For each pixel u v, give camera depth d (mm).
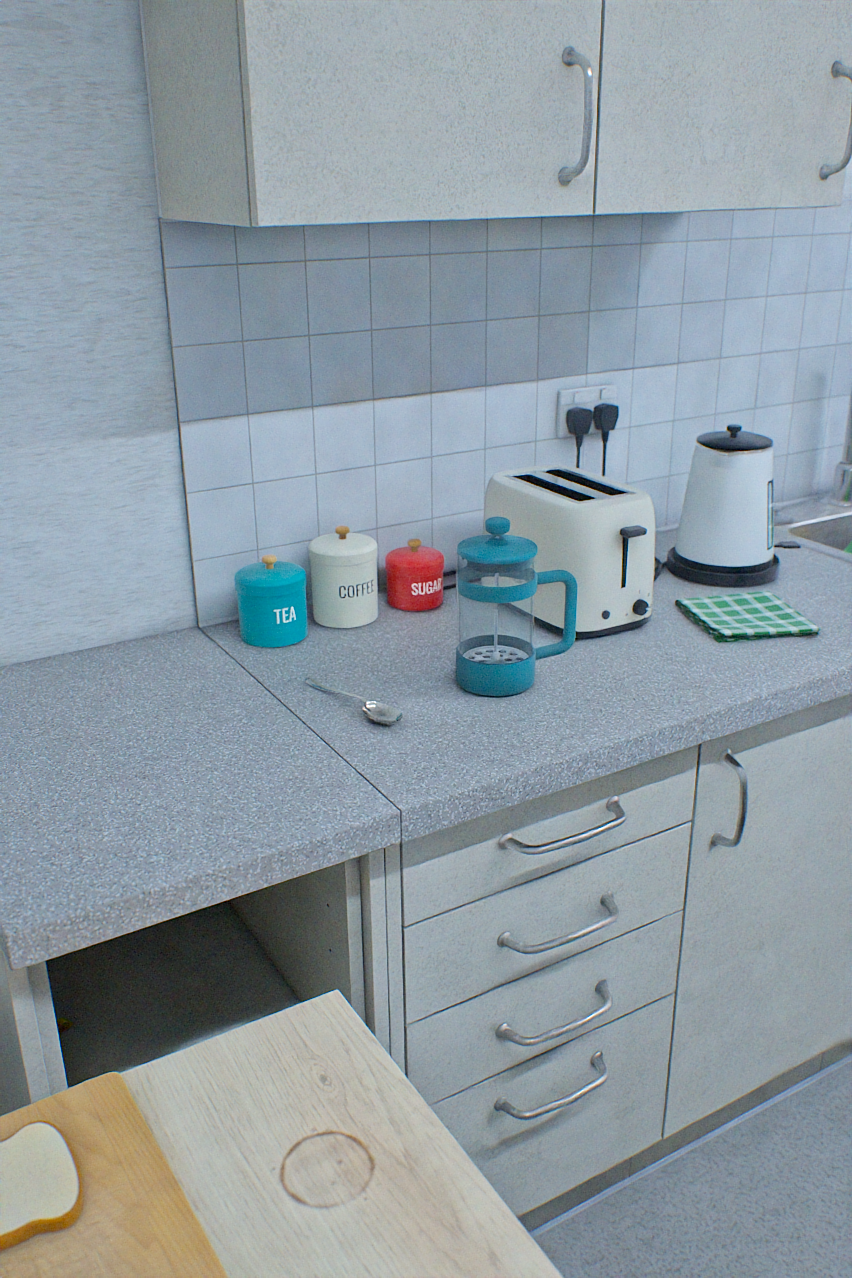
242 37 1124
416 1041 1358
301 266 1551
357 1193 925
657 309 1895
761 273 1988
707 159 1457
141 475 1541
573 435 1881
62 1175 902
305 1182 936
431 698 1419
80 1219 879
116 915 1036
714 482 1750
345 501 1709
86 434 1485
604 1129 1623
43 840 1125
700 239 1893
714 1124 1898
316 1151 965
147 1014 1450
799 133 1521
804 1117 1944
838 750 1611
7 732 1343
